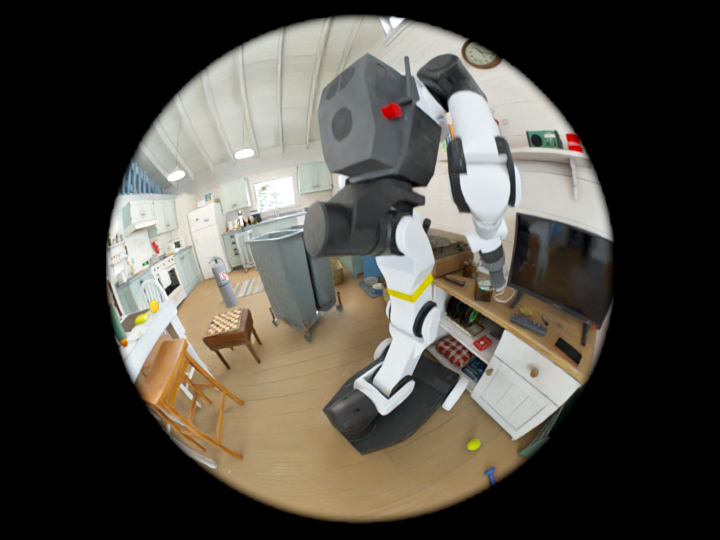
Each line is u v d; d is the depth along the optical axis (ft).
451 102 0.683
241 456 1.347
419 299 1.818
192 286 9.111
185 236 8.919
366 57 0.599
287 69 4.798
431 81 0.660
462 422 1.959
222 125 6.684
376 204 1.112
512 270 1.930
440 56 0.484
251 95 5.637
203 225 9.281
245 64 3.123
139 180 3.900
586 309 0.810
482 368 2.672
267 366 3.719
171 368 1.248
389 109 0.775
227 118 6.378
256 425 2.145
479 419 1.876
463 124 0.639
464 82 0.559
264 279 4.430
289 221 12.207
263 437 1.923
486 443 1.363
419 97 0.807
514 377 1.447
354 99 0.818
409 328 1.925
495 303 2.031
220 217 10.525
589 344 0.631
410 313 1.857
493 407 1.741
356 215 1.037
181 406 1.809
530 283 1.678
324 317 5.620
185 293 7.693
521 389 1.288
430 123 1.007
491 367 1.872
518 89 0.881
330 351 4.211
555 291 1.305
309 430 2.229
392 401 1.888
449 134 2.441
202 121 5.271
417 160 1.096
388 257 1.867
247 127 8.088
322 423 2.388
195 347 4.030
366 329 4.885
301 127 10.270
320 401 2.863
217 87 3.596
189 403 2.026
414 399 2.254
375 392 1.996
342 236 1.046
